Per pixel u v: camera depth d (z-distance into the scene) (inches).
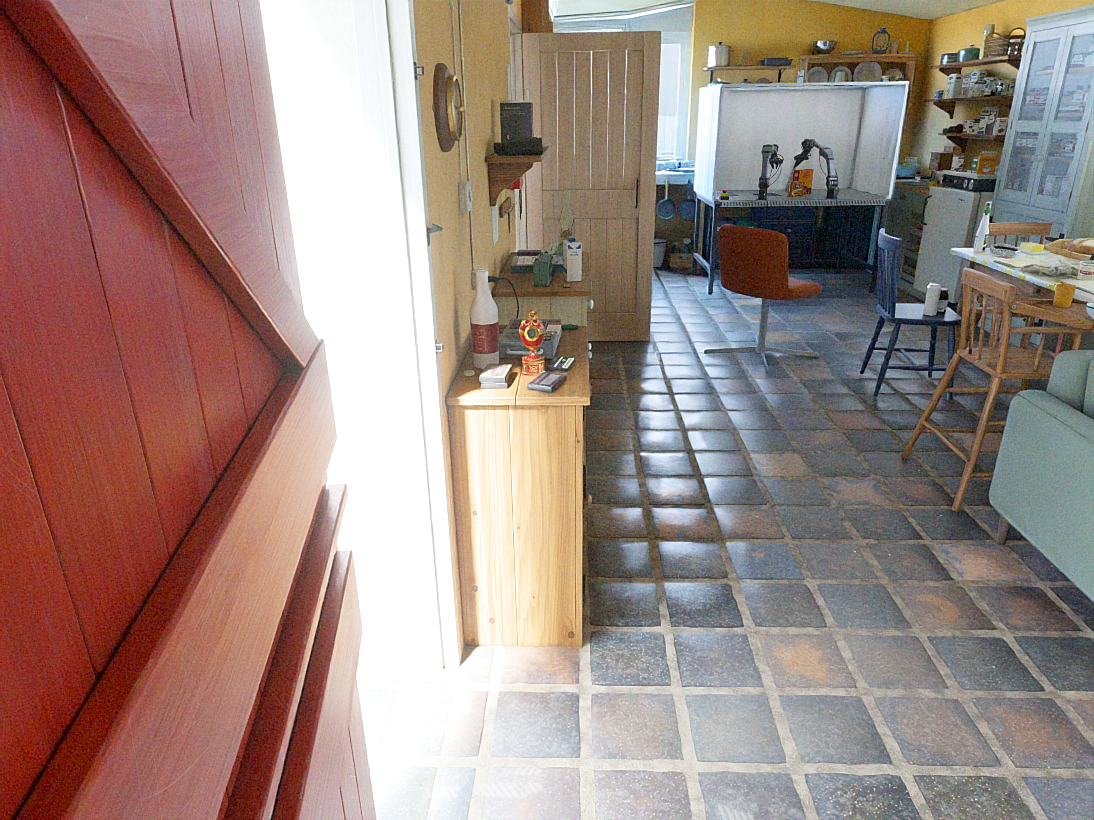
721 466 131.01
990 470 128.30
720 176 274.88
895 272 152.72
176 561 16.29
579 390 76.22
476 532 81.58
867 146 260.81
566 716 77.03
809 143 252.79
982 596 95.02
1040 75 184.90
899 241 149.54
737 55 286.38
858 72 285.93
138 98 14.42
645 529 111.48
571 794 68.17
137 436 15.24
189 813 14.45
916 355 188.74
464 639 87.20
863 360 185.68
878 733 74.38
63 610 12.02
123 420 14.65
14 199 11.43
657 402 160.50
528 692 80.31
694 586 97.89
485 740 74.32
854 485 123.67
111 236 14.65
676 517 114.68
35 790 10.77
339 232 67.72
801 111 265.76
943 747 72.60
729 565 102.47
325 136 64.61
